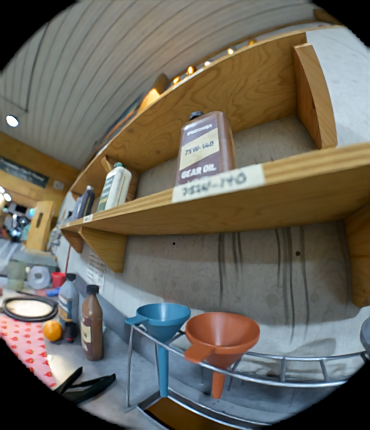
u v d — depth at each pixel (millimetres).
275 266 223
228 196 109
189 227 249
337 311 131
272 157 295
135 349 306
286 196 103
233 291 248
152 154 491
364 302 90
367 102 164
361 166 52
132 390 150
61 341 224
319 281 170
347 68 201
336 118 219
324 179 73
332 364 88
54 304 402
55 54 882
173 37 1094
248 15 754
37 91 1286
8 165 1986
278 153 289
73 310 313
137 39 1070
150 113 325
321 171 67
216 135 198
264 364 154
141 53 1262
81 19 591
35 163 2722
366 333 57
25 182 2458
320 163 68
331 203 111
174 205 135
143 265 415
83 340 230
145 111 318
